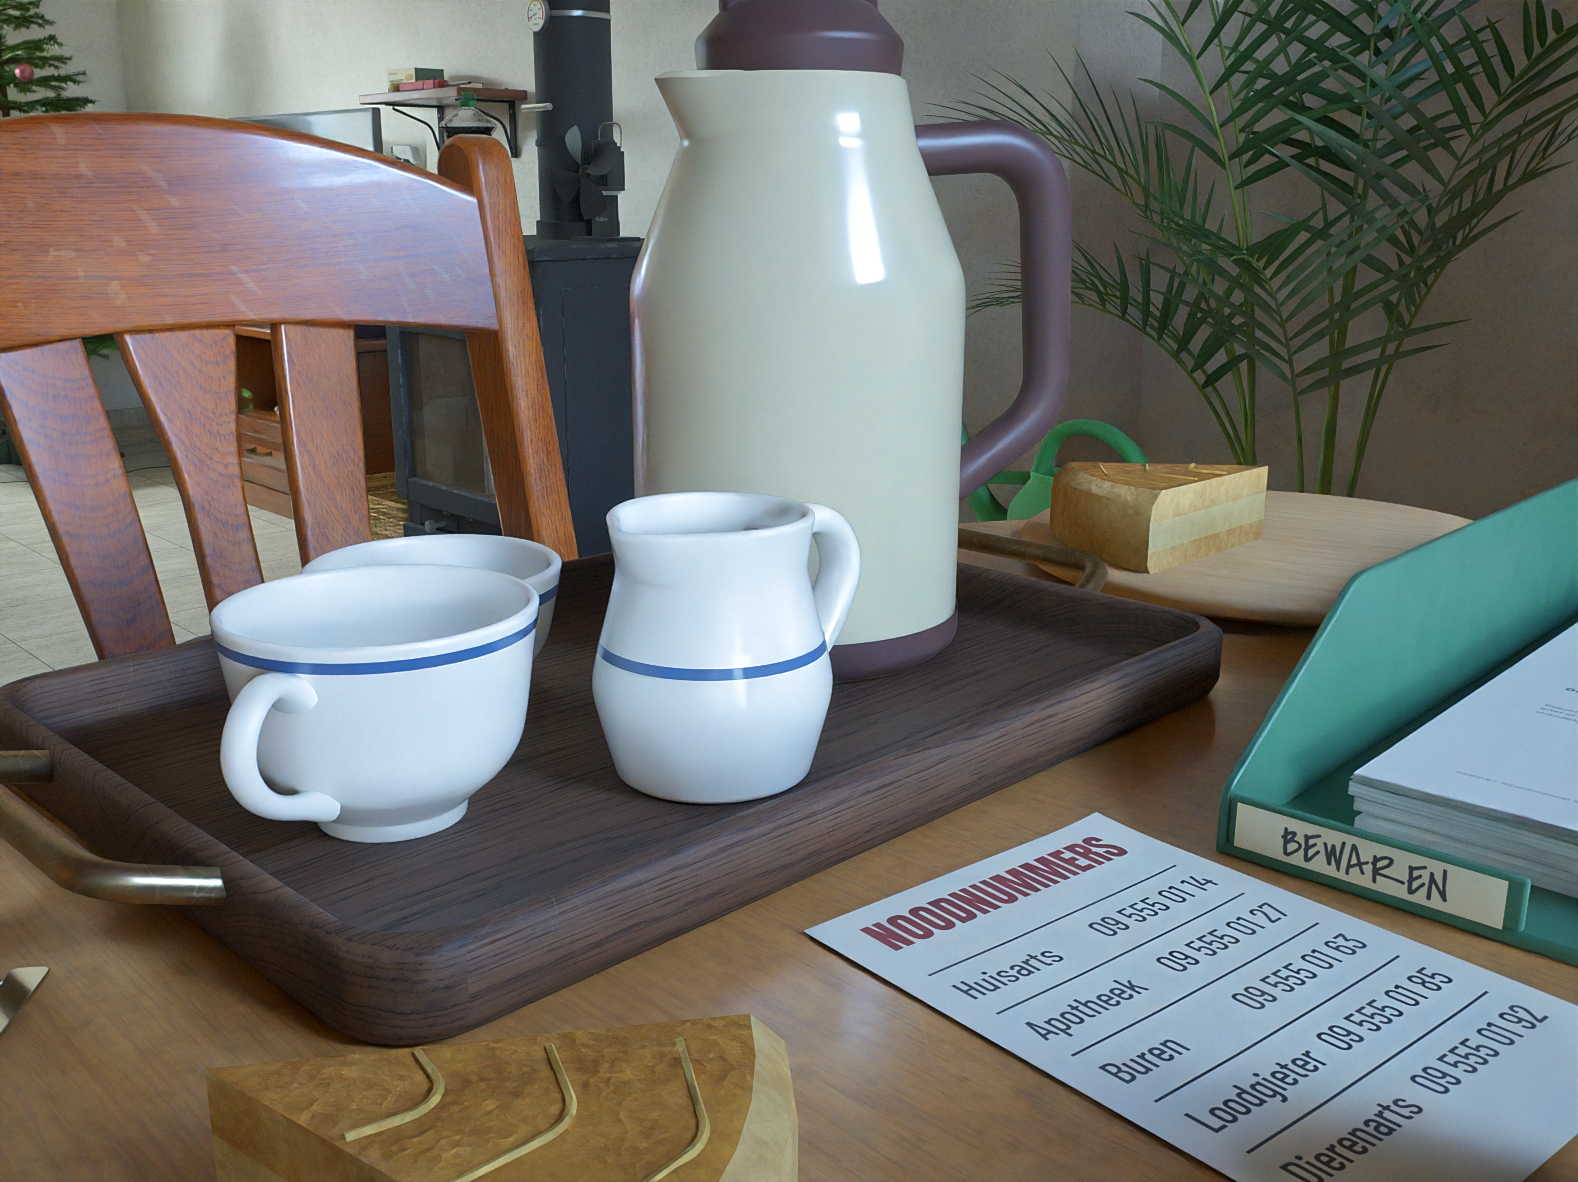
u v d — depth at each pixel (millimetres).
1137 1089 287
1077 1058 297
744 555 387
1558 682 454
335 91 4571
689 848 340
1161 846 392
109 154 842
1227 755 457
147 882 319
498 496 1015
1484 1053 299
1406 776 382
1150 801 423
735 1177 213
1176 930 349
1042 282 548
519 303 986
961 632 562
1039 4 2409
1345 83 1641
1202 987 324
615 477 2841
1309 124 1666
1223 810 387
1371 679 442
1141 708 472
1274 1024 310
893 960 334
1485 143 2177
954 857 388
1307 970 331
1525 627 545
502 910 308
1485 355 2231
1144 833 402
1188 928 350
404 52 4248
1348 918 353
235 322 893
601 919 323
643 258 499
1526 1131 273
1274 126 1744
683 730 392
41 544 4011
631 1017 313
